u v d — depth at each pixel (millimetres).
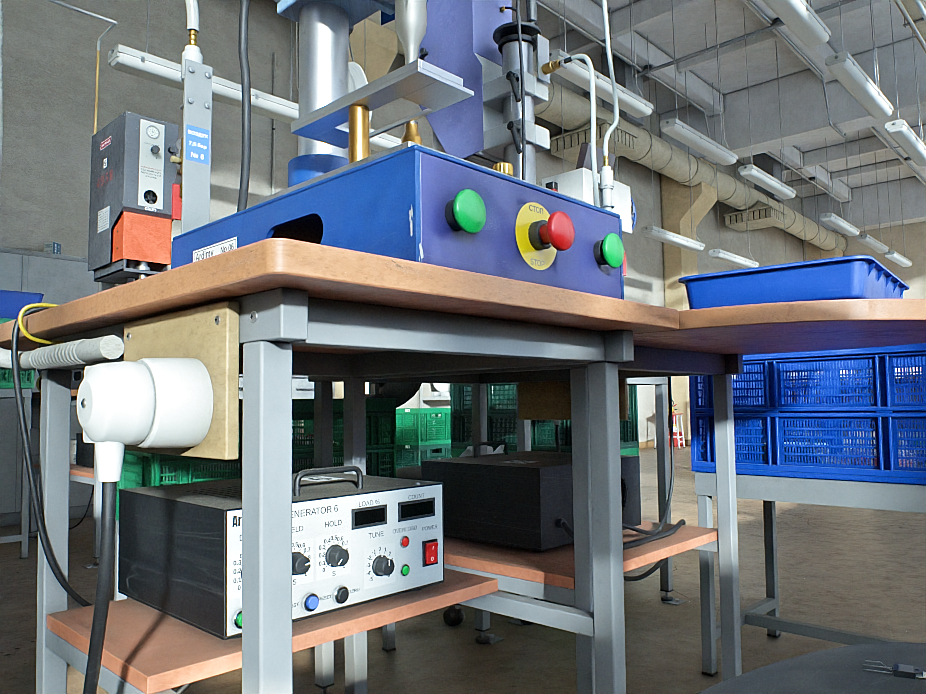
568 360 893
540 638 1883
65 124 4461
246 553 565
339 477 1122
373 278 553
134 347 710
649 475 5984
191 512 837
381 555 933
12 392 2939
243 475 573
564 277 773
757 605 1798
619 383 1630
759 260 12752
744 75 9054
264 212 789
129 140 3130
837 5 6833
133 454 1654
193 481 1562
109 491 560
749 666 1653
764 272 903
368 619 890
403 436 5775
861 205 13838
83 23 4570
